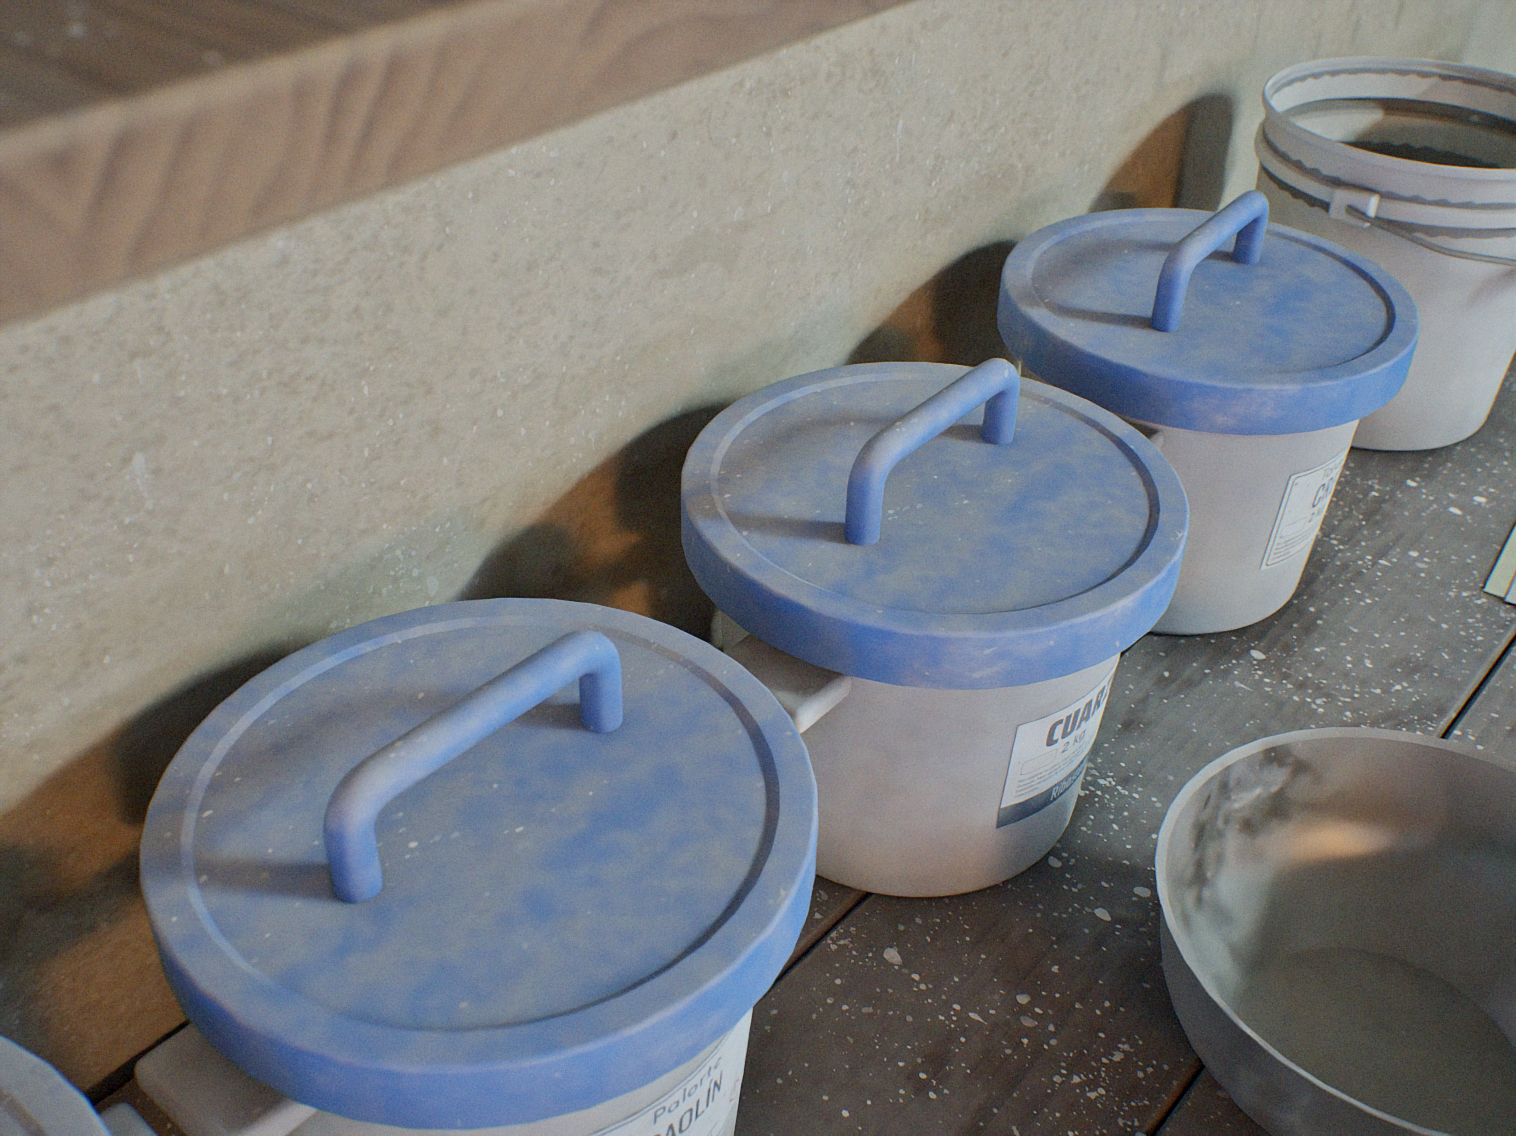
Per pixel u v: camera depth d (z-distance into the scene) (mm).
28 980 556
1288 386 721
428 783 499
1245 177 1152
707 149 666
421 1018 425
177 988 447
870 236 791
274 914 454
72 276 202
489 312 604
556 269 623
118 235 204
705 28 276
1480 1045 623
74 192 197
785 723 523
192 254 214
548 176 600
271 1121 440
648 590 761
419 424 598
